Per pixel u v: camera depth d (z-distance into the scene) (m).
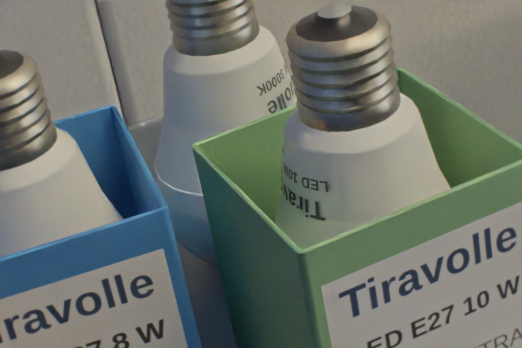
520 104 0.518
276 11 0.466
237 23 0.381
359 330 0.320
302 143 0.327
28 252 0.324
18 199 0.335
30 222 0.337
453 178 0.368
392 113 0.325
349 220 0.327
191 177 0.394
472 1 0.490
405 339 0.328
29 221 0.337
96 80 0.456
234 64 0.382
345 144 0.321
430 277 0.322
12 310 0.330
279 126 0.366
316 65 0.315
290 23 0.470
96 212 0.350
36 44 0.443
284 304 0.328
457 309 0.331
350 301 0.315
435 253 0.320
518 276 0.335
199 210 0.395
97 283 0.334
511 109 0.518
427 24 0.488
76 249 0.328
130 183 0.400
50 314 0.334
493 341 0.341
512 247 0.330
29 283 0.328
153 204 0.351
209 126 0.387
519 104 0.518
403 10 0.482
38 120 0.336
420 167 0.329
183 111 0.390
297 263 0.306
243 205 0.330
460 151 0.358
